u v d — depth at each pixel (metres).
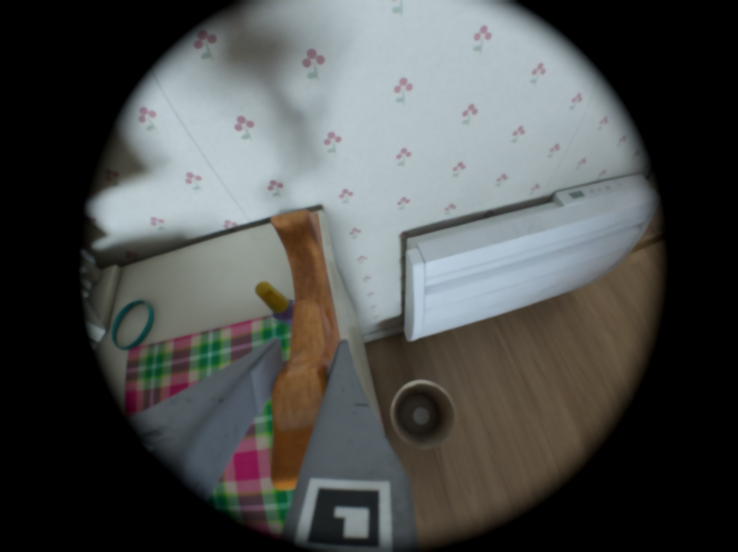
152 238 0.344
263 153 0.290
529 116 0.329
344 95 0.259
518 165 0.405
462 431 0.811
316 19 0.196
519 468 0.728
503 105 0.308
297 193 0.351
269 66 0.218
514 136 0.354
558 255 0.516
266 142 0.280
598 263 0.592
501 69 0.267
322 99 0.257
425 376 0.918
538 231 0.443
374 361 0.963
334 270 0.314
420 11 0.206
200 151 0.266
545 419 0.795
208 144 0.262
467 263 0.457
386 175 0.362
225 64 0.205
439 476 0.748
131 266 0.349
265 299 0.222
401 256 0.554
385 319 0.865
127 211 0.295
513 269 0.511
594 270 0.623
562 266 0.548
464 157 0.368
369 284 0.626
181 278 0.327
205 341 0.274
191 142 0.255
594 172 0.465
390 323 0.913
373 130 0.301
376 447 0.055
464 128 0.326
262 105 0.246
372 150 0.324
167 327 0.290
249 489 0.196
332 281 0.303
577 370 0.862
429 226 0.488
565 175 0.454
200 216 0.338
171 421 0.057
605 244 0.527
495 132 0.341
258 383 0.095
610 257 0.585
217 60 0.200
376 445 0.056
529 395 0.843
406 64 0.246
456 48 0.240
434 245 0.448
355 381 0.084
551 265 0.532
